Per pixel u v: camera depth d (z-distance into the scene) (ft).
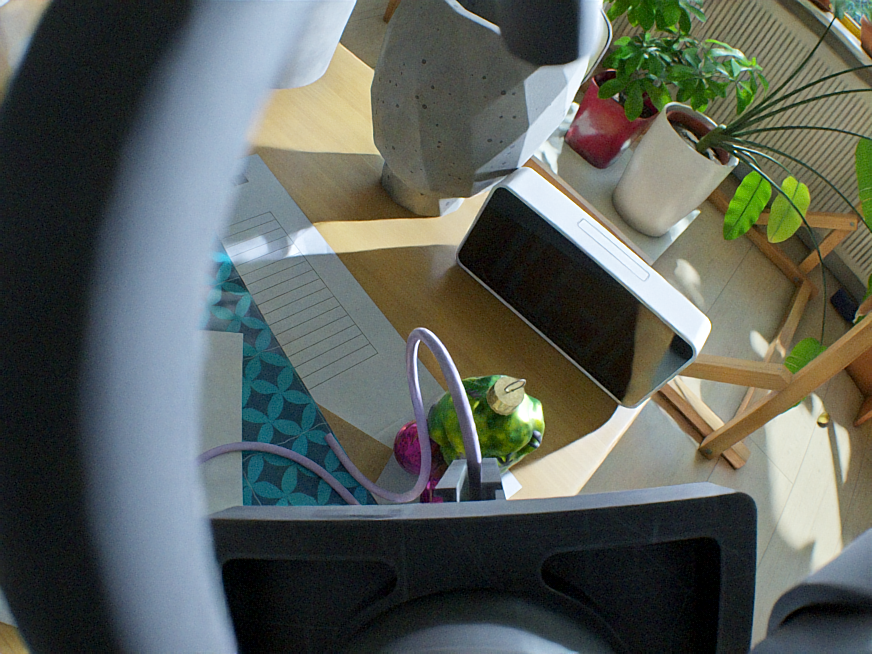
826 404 5.684
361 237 1.436
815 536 4.651
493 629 0.254
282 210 1.399
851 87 5.629
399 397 1.233
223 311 1.197
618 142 5.290
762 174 4.456
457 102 1.161
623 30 7.249
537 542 0.325
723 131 4.586
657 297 1.242
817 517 4.782
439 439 0.902
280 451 1.065
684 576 0.356
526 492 1.210
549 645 0.243
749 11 6.038
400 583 0.328
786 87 6.221
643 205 5.019
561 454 1.287
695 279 5.963
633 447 4.533
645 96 5.227
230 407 1.089
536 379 1.376
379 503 1.097
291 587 0.374
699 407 4.793
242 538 0.338
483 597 0.303
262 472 1.048
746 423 4.310
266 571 0.377
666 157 4.638
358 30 6.473
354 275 1.368
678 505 0.322
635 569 0.360
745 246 6.691
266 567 0.377
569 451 1.298
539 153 5.405
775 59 6.137
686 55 4.512
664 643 0.350
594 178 5.484
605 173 5.597
